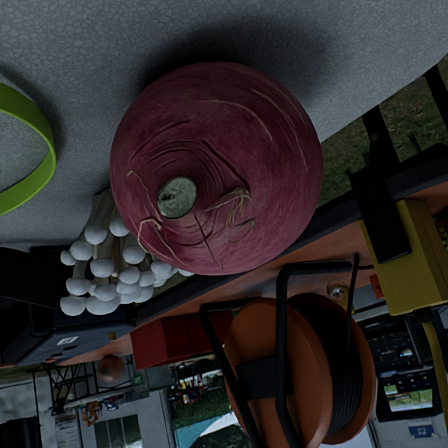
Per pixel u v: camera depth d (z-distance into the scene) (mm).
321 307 820
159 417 6153
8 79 201
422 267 509
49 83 210
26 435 7157
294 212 193
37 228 361
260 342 784
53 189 307
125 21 187
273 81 201
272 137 181
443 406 479
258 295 956
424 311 512
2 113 222
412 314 2346
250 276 746
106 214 297
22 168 273
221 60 224
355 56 247
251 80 191
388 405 3300
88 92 222
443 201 586
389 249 528
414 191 519
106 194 321
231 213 182
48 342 402
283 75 247
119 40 195
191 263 200
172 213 172
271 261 680
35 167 275
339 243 673
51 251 402
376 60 255
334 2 205
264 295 976
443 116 943
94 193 327
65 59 198
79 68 206
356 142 2227
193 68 196
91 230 279
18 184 284
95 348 513
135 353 997
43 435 7775
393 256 524
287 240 203
